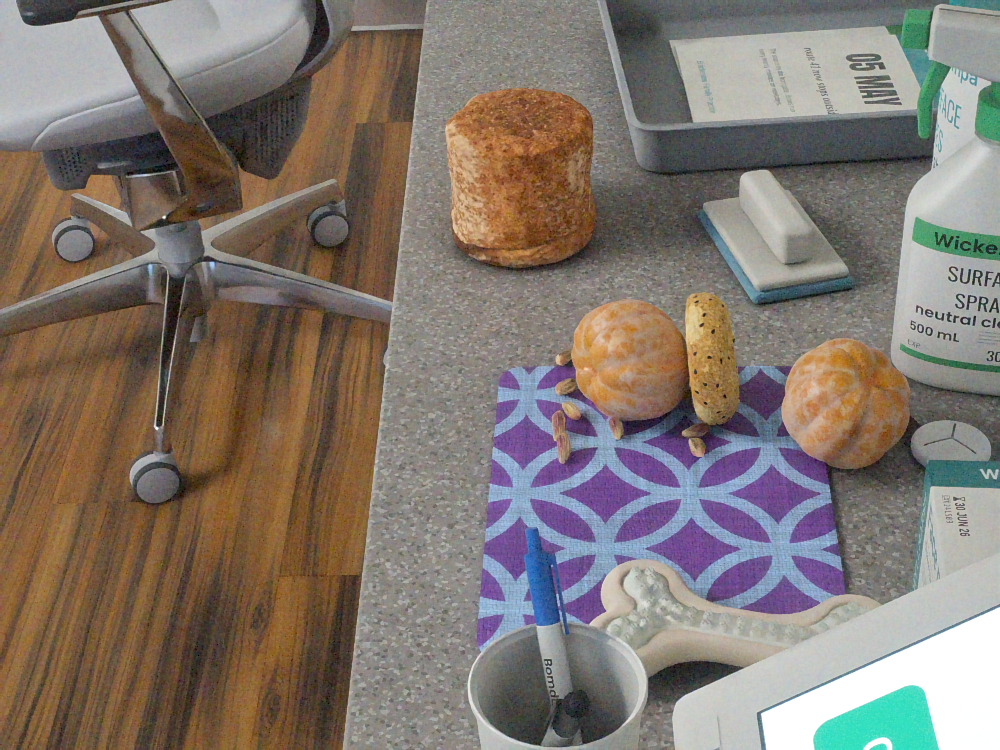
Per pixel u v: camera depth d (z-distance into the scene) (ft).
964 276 3.172
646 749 2.636
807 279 3.587
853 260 3.707
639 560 2.857
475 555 3.000
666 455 3.188
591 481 3.136
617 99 4.335
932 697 1.745
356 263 9.396
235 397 8.460
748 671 1.930
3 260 9.547
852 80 4.312
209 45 7.351
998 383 3.281
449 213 3.921
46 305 8.370
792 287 3.590
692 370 3.127
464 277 3.707
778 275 3.585
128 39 6.781
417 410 3.337
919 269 3.213
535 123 3.665
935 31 2.990
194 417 8.342
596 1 4.805
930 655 1.785
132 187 7.716
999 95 3.033
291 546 7.572
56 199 10.063
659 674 2.760
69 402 8.475
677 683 2.743
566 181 3.649
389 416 3.325
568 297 3.631
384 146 10.434
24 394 8.541
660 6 4.617
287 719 6.763
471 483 3.156
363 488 7.872
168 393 7.820
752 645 2.696
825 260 3.624
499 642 2.436
